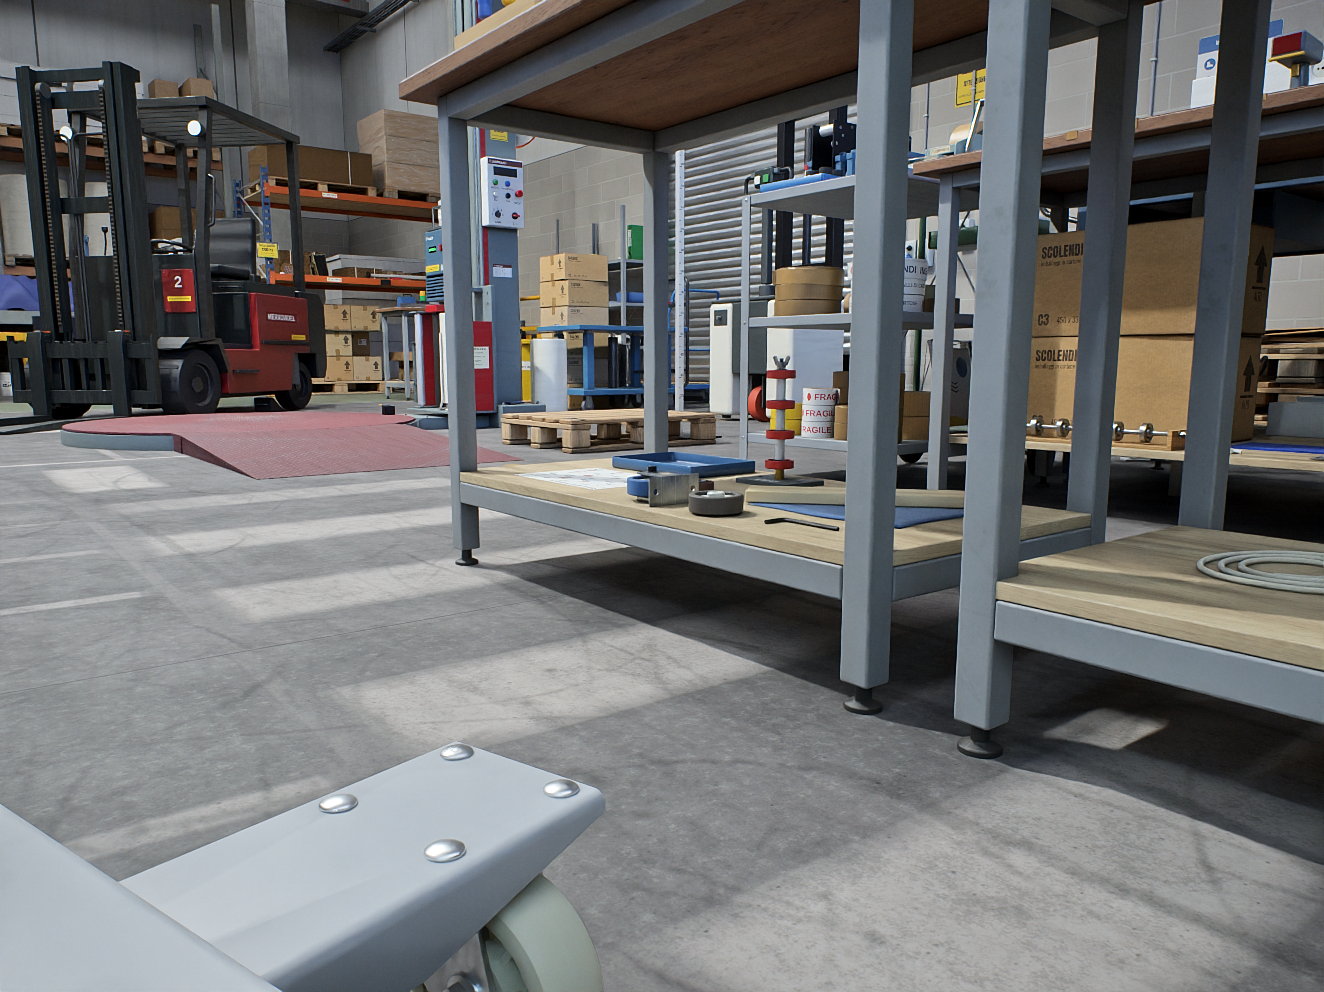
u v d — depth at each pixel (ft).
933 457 8.592
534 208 36.028
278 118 42.008
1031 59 2.748
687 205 28.861
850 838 2.567
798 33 4.506
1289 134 6.253
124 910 1.082
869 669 3.421
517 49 4.736
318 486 9.716
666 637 4.426
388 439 13.453
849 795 2.821
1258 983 1.970
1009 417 2.901
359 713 3.477
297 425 14.985
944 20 4.334
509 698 3.630
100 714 3.469
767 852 2.495
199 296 20.861
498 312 18.332
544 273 25.189
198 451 12.356
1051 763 3.043
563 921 1.619
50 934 1.037
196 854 1.522
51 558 6.197
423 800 1.709
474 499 5.726
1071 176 8.377
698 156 28.343
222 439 12.825
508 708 3.526
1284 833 2.593
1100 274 4.133
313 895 1.405
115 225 19.297
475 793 1.736
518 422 14.127
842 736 3.262
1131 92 4.026
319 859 1.506
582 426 13.116
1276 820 2.666
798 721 3.398
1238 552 3.317
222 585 5.452
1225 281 3.746
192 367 20.258
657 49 4.737
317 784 2.896
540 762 3.053
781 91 5.480
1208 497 3.872
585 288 24.742
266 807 2.747
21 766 3.025
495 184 17.646
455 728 3.335
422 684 3.787
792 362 18.276
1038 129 2.811
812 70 5.082
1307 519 7.678
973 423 2.972
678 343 15.412
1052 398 8.298
